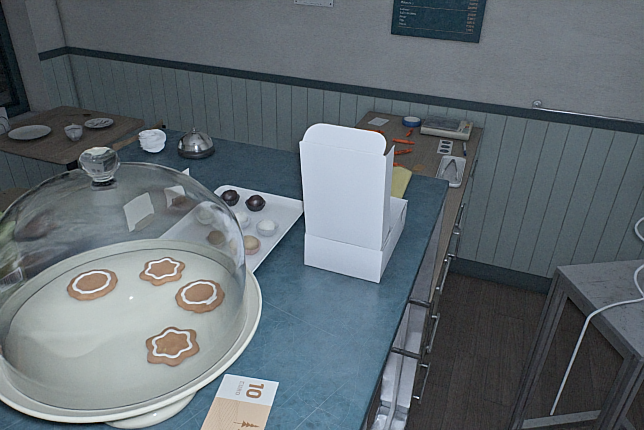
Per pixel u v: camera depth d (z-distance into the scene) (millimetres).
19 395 451
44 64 3090
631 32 2118
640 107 2234
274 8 2617
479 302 2745
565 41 2218
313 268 806
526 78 2344
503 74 2371
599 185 2447
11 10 2956
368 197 691
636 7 2072
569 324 2616
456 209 1796
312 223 763
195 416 563
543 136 2433
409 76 2532
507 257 2801
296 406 578
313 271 799
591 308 1421
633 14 2086
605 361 2401
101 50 3137
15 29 3012
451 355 2405
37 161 3186
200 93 3020
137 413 432
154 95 3148
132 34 3001
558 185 2517
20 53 3087
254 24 2697
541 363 1727
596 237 2571
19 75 3158
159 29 2920
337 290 760
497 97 2429
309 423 560
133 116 3287
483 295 2798
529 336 2531
